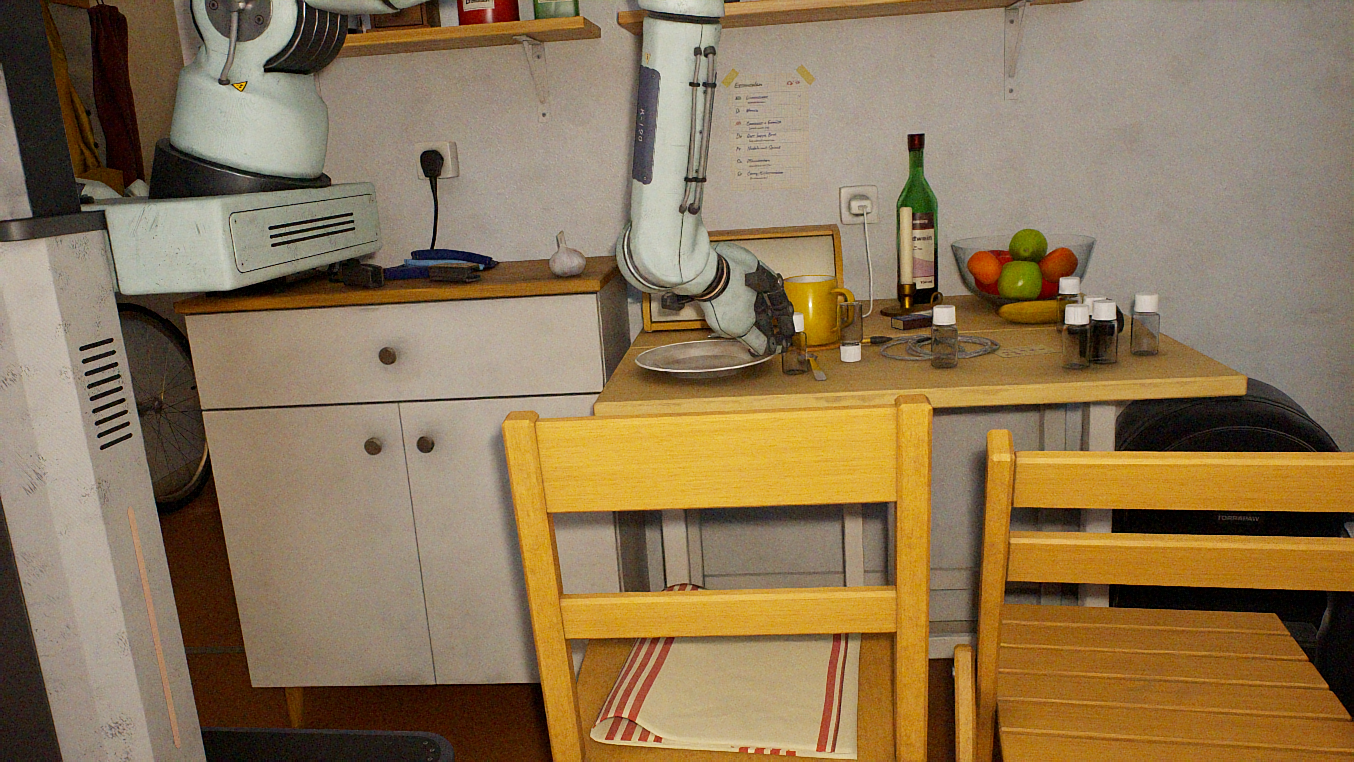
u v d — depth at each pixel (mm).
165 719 955
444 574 1777
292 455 1746
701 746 1039
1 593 882
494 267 1886
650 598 945
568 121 1917
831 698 1103
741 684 1145
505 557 1760
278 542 1788
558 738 1002
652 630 955
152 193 1017
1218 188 1854
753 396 1275
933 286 1840
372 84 1929
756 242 1772
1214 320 1910
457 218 1977
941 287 1936
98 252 886
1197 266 1890
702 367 1423
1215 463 802
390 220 1989
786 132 1889
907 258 1734
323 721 1982
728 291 1172
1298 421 1607
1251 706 1049
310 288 1751
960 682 1040
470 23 1759
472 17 1755
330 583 1799
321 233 1045
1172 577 897
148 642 935
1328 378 1919
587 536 1739
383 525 1764
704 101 1012
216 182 985
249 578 1809
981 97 1849
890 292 1946
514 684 2074
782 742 1025
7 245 811
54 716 909
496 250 1986
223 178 985
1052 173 1871
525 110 1918
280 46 974
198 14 972
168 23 3597
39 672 898
